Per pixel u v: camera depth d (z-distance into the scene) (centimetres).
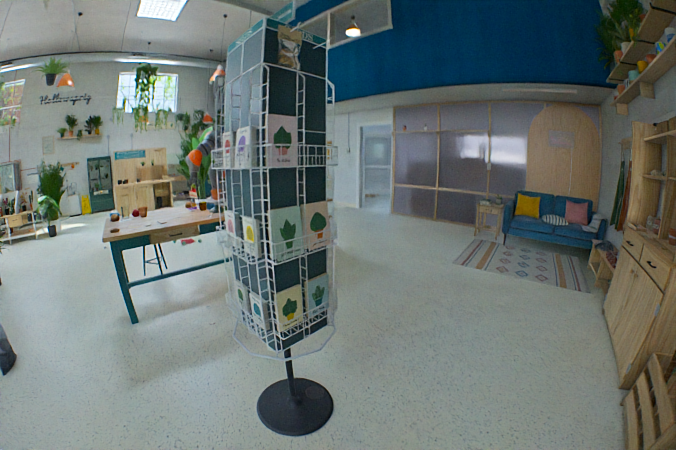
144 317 168.1
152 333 151.1
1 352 50.3
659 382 30.7
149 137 708.9
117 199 471.1
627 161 167.4
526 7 225.3
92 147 565.7
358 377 131.2
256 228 70.4
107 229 156.2
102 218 512.3
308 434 92.0
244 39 68.6
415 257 319.4
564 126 306.2
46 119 421.7
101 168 578.6
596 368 90.3
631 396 48.1
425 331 171.5
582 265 243.1
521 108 411.0
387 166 633.1
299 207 78.5
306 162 80.7
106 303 173.9
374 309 205.5
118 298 186.9
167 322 168.2
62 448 36.3
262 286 79.0
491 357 133.4
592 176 284.0
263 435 89.0
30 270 187.1
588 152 283.2
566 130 305.1
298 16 535.6
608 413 55.0
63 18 266.2
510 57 266.7
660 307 54.0
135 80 354.5
